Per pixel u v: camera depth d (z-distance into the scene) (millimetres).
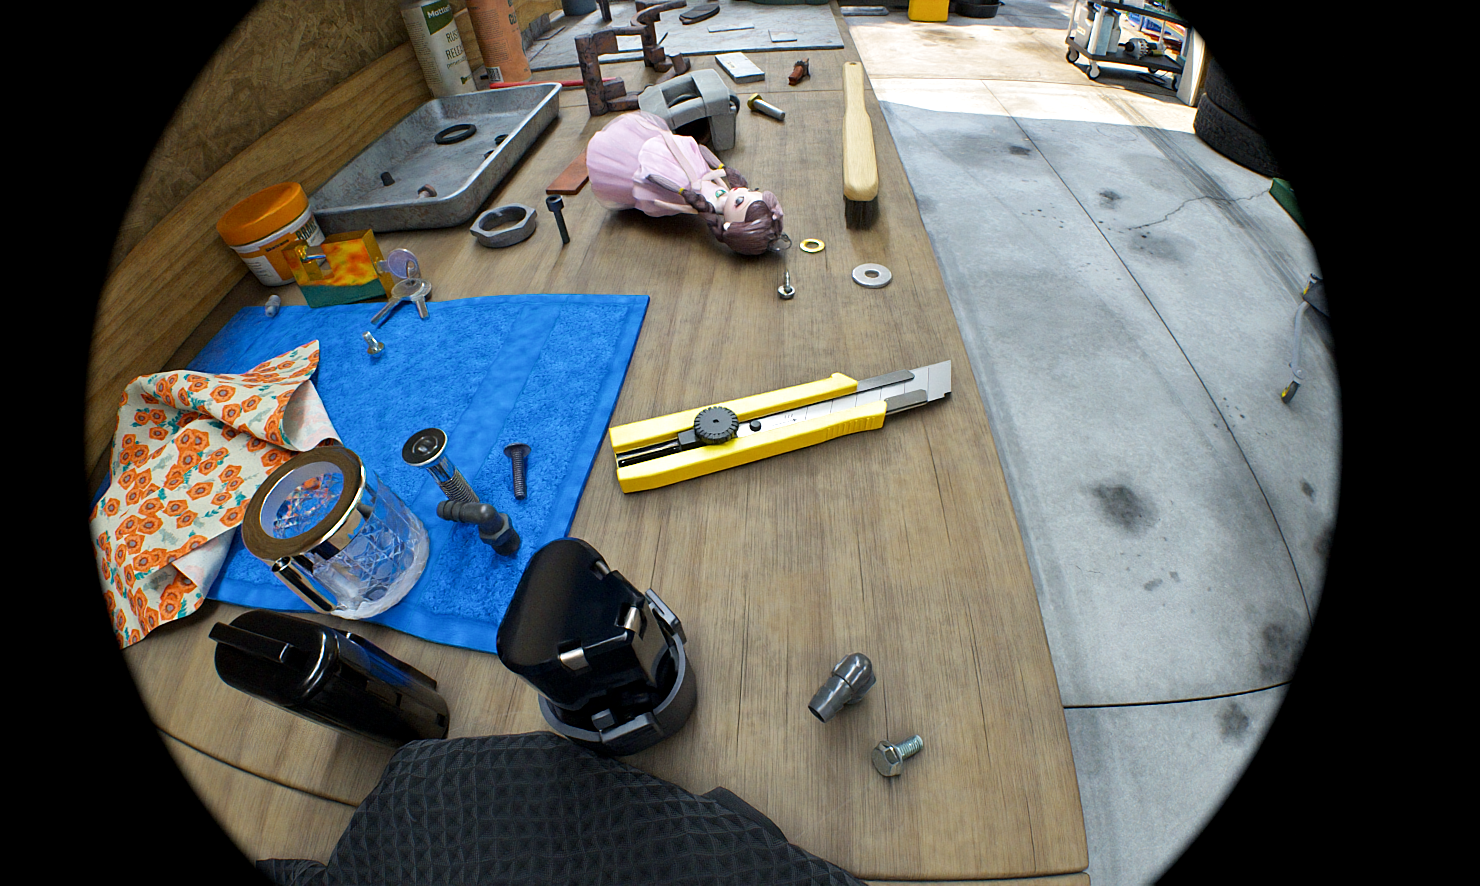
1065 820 170
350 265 392
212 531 255
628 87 698
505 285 411
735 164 511
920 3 4062
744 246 386
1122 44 3224
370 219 475
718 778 192
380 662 179
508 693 218
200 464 287
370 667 169
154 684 222
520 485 273
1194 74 2739
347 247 382
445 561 256
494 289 409
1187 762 858
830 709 176
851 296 366
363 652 170
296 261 384
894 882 166
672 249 422
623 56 788
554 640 142
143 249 364
